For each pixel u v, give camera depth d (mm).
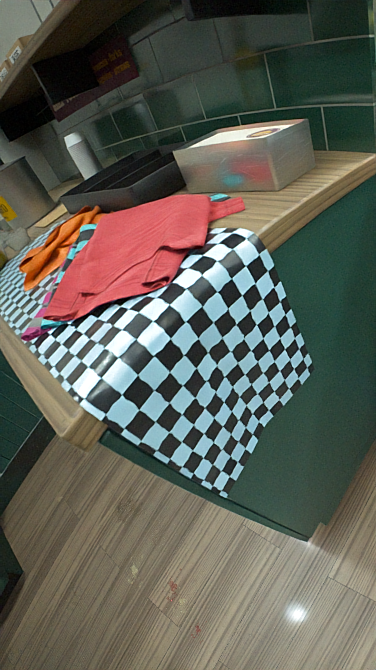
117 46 338
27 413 1063
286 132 317
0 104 390
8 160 624
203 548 963
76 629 766
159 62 364
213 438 335
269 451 501
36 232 483
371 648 792
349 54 301
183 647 778
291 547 968
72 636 749
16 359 231
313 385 563
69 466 1137
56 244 335
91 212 374
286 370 426
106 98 458
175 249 269
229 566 932
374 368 852
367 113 373
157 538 977
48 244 354
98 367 202
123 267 265
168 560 936
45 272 328
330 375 614
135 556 937
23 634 717
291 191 353
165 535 985
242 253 285
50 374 212
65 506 1032
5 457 990
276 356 393
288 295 396
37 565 881
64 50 308
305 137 352
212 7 216
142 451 266
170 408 263
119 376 211
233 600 872
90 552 933
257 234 297
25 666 649
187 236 275
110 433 225
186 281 251
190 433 297
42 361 221
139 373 224
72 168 737
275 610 858
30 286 311
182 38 318
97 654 728
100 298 242
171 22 293
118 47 340
